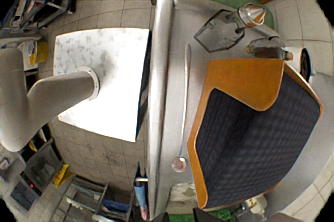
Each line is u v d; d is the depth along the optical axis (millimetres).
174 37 190
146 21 859
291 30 234
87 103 336
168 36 173
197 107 244
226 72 134
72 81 209
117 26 866
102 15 799
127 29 253
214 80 171
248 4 54
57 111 168
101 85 313
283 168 107
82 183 1796
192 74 217
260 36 171
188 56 201
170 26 168
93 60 283
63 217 898
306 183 127
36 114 107
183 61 208
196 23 177
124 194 1979
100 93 323
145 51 279
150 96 215
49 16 542
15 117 60
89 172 1728
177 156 291
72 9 697
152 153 266
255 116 80
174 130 266
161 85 205
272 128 83
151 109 223
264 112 77
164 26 164
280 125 81
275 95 56
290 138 87
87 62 284
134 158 1478
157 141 252
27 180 549
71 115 355
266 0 296
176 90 230
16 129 60
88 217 1235
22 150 772
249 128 86
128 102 334
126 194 1971
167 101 239
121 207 1336
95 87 305
